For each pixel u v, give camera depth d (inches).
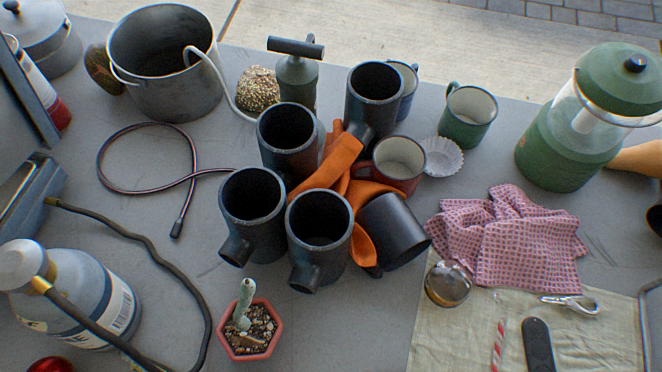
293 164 25.45
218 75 29.74
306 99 27.26
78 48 35.09
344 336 25.48
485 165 31.29
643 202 30.07
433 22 80.50
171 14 32.28
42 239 28.04
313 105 28.35
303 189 25.97
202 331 25.48
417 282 27.10
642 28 80.72
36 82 28.54
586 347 25.39
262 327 23.14
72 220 28.70
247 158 31.23
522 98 72.17
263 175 24.23
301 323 25.79
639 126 23.02
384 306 26.36
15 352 24.77
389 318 26.02
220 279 26.98
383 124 27.94
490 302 26.54
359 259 26.02
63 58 33.86
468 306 26.40
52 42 32.47
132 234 27.89
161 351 24.92
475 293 26.79
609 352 25.27
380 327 25.76
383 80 28.75
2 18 31.81
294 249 22.83
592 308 26.48
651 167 29.60
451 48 77.39
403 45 77.55
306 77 25.84
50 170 27.68
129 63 32.73
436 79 73.84
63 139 31.74
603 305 26.58
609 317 26.24
